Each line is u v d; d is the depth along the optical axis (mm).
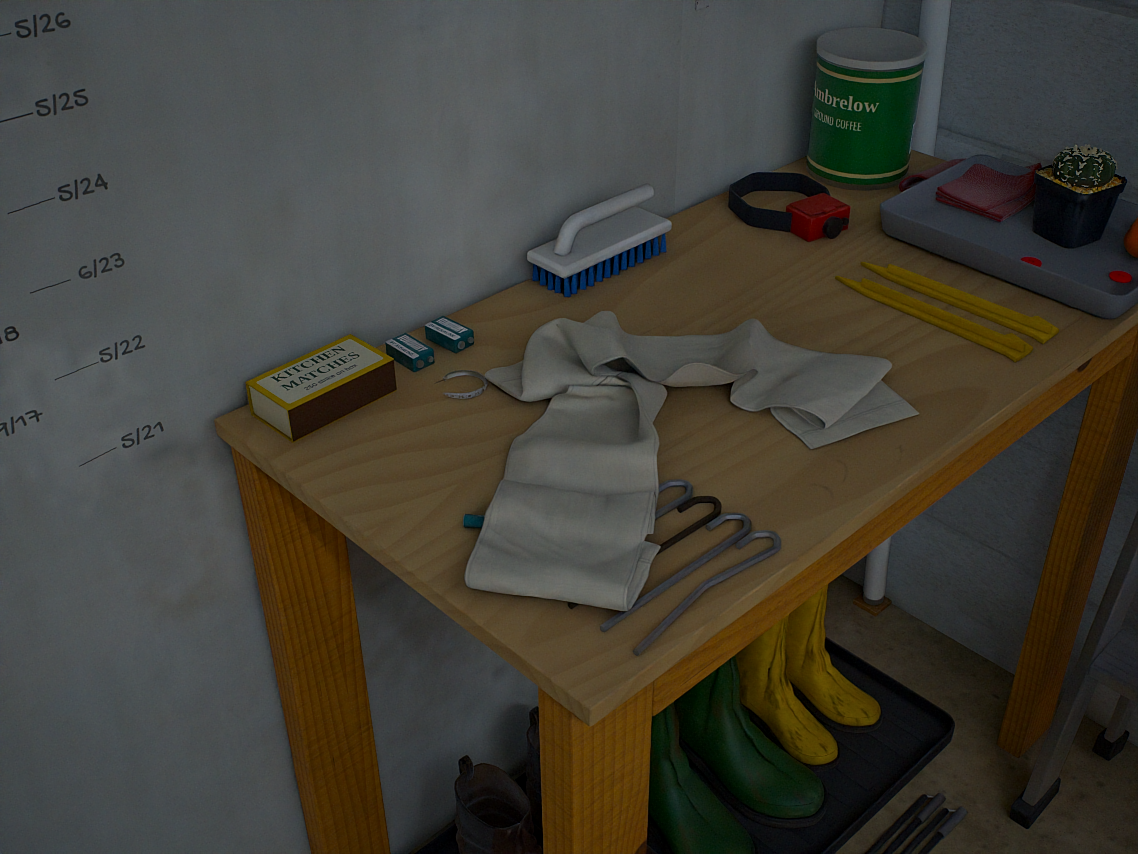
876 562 2069
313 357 1199
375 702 1552
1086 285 1305
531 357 1204
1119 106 1513
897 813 1786
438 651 1598
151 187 1062
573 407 1181
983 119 1650
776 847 1733
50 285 1035
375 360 1194
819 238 1474
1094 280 1379
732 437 1149
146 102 1028
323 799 1463
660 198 1535
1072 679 1630
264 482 1203
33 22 941
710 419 1173
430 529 1044
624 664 916
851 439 1145
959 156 1697
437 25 1198
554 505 1038
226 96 1076
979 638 2022
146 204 1065
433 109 1236
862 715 1884
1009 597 1943
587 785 986
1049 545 1667
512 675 1736
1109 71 1504
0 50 933
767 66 1574
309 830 1514
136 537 1199
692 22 1445
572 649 929
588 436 1146
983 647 2024
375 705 1555
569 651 928
